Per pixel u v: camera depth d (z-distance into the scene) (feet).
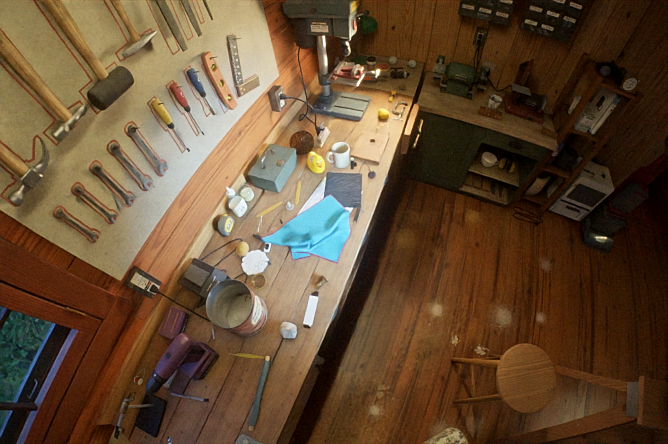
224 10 2.359
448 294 5.776
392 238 6.617
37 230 1.434
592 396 4.088
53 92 1.272
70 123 1.387
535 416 4.180
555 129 5.405
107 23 1.409
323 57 3.954
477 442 4.155
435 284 5.928
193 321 3.040
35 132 1.251
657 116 3.649
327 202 3.689
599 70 3.517
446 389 4.784
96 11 1.295
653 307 4.676
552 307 5.251
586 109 4.188
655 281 4.987
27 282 1.444
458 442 3.820
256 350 2.824
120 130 1.881
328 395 4.993
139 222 2.368
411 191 7.265
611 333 4.650
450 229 6.579
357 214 3.536
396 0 4.707
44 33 1.063
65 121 1.360
